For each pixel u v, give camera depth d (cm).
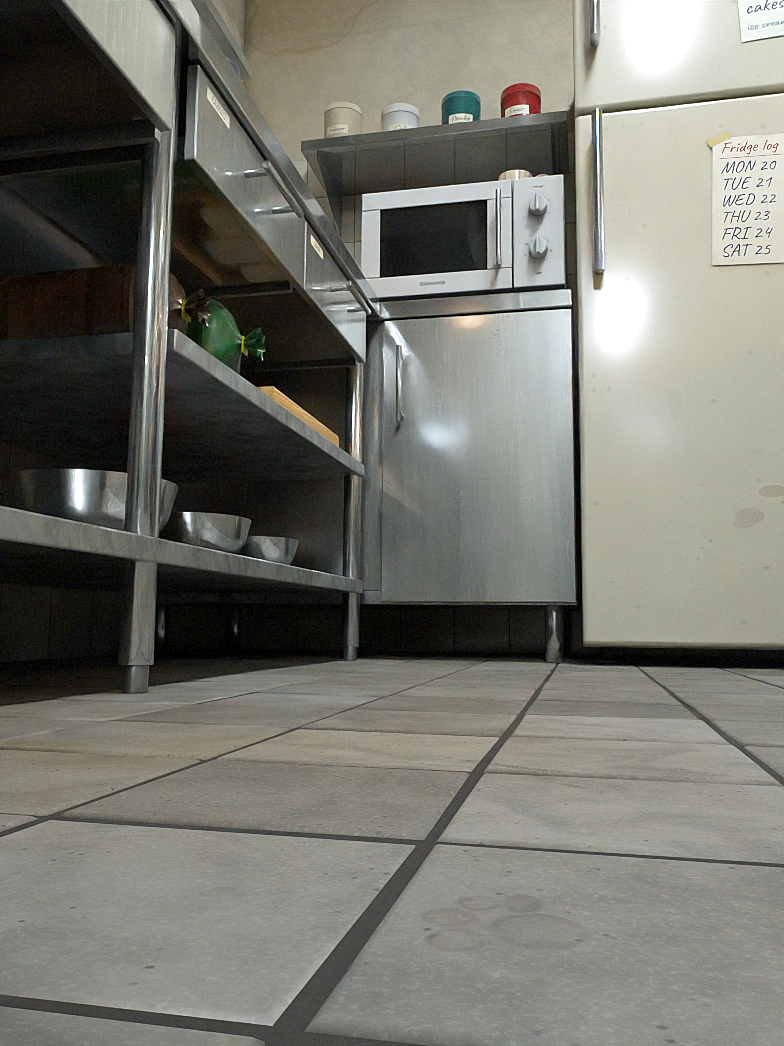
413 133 234.6
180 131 108.5
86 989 18.7
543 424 186.7
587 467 176.7
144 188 101.2
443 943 21.5
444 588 187.2
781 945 21.6
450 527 188.5
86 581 144.6
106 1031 16.5
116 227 126.1
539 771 46.7
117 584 155.0
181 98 109.0
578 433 243.2
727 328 173.9
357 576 184.7
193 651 234.8
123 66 89.3
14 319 114.4
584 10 188.3
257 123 123.1
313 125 272.8
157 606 206.4
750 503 169.1
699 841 32.0
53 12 81.7
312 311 159.2
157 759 49.6
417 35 268.7
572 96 255.5
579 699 92.8
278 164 131.7
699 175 178.7
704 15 182.4
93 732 60.9
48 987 18.7
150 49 95.0
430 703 86.5
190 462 173.9
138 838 31.9
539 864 28.8
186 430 145.0
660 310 177.2
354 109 248.5
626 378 177.1
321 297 156.4
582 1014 17.6
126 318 109.5
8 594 161.4
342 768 47.3
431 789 41.5
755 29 179.5
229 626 250.9
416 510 190.5
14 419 138.3
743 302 173.8
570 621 237.7
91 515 114.1
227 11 268.6
